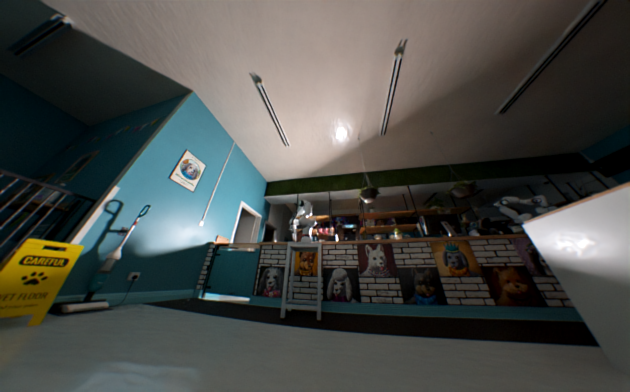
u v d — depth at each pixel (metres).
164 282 2.000
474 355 0.799
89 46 2.062
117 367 0.592
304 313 1.773
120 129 2.594
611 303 0.626
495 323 1.360
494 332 1.131
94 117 3.115
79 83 2.506
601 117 2.703
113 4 1.712
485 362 0.728
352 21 1.844
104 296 1.444
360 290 1.961
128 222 1.692
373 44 2.037
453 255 1.895
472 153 3.746
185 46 2.088
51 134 2.820
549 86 2.318
